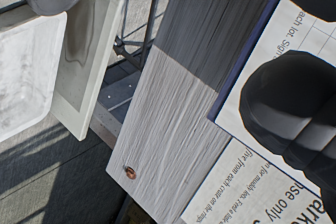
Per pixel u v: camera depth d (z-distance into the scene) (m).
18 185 3.141
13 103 0.819
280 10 0.412
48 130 2.925
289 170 0.475
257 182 0.587
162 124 0.666
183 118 0.634
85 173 3.685
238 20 0.525
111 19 0.665
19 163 2.965
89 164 3.624
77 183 3.713
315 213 0.547
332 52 0.401
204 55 0.573
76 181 3.677
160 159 0.696
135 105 0.690
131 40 2.850
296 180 0.478
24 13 0.675
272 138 0.075
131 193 0.775
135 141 0.719
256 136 0.078
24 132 2.772
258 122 0.076
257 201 0.598
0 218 3.285
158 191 0.726
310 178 0.075
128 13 2.649
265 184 0.580
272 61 0.077
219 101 0.494
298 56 0.077
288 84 0.073
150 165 0.716
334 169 0.071
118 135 0.776
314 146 0.072
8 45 0.725
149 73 0.647
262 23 0.430
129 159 0.746
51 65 0.746
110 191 4.278
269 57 0.437
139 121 0.697
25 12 0.677
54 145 3.094
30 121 0.810
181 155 0.663
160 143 0.683
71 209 3.981
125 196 4.621
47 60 0.746
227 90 0.482
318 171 0.073
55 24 0.696
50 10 0.621
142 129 0.699
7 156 2.826
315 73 0.073
